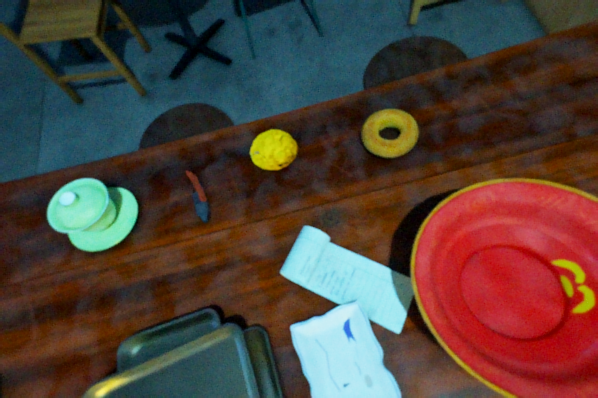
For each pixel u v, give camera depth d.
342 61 2.181
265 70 2.245
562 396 0.394
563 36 0.725
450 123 0.687
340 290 0.585
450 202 0.486
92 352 0.613
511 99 0.687
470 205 0.492
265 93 2.172
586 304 0.467
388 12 2.277
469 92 0.708
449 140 0.673
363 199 0.650
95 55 2.506
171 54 2.416
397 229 0.618
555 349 0.452
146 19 2.583
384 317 0.559
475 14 2.161
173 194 0.715
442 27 2.162
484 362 0.419
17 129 2.326
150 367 0.539
